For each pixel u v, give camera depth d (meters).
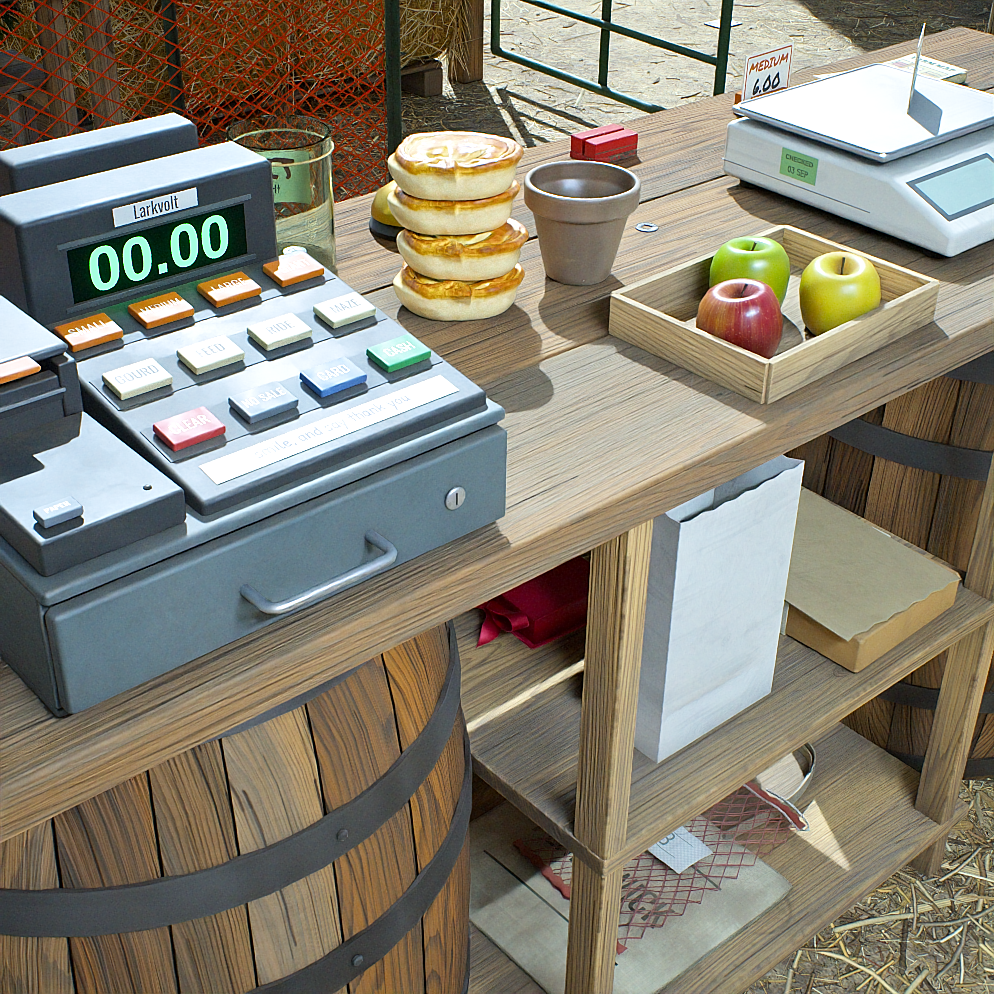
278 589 0.994
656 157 1.815
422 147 1.377
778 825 1.971
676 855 1.921
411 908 1.268
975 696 1.910
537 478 1.190
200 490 0.954
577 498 1.166
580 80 4.746
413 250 1.398
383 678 1.173
